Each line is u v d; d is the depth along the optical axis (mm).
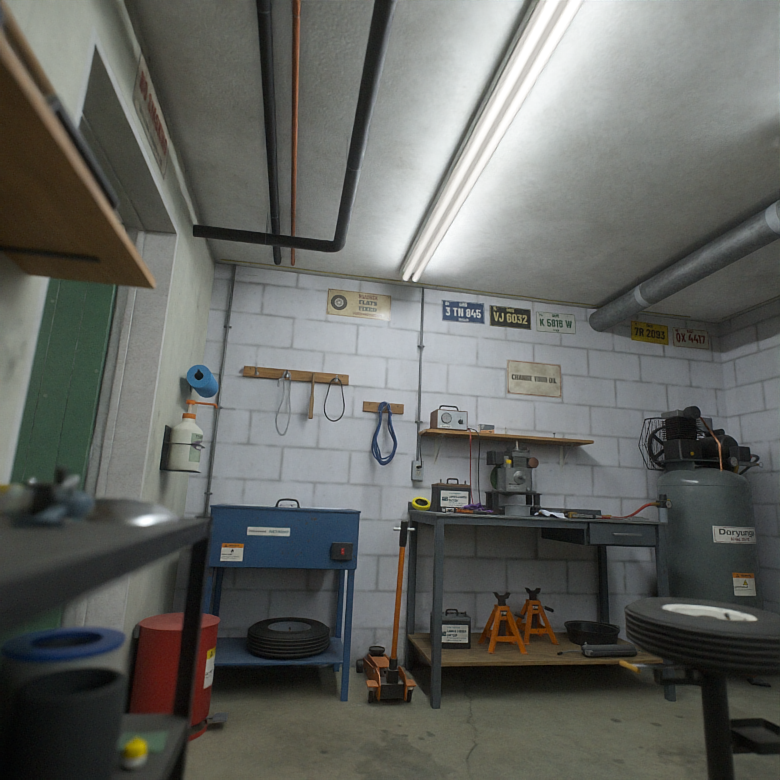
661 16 1476
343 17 1522
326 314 3263
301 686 2553
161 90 1831
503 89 1646
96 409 2028
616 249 2805
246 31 1582
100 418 2019
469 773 1799
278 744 1948
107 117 1543
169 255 2199
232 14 1528
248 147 2111
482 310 3479
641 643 1336
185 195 2312
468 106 1842
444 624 2674
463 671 2890
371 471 3120
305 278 3284
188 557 2833
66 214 820
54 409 1940
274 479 3002
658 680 1317
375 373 3248
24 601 309
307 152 2126
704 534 2927
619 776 1824
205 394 2655
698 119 1855
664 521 2971
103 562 438
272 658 2420
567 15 1385
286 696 2417
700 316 3702
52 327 1990
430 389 3297
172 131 2025
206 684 2029
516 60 1544
